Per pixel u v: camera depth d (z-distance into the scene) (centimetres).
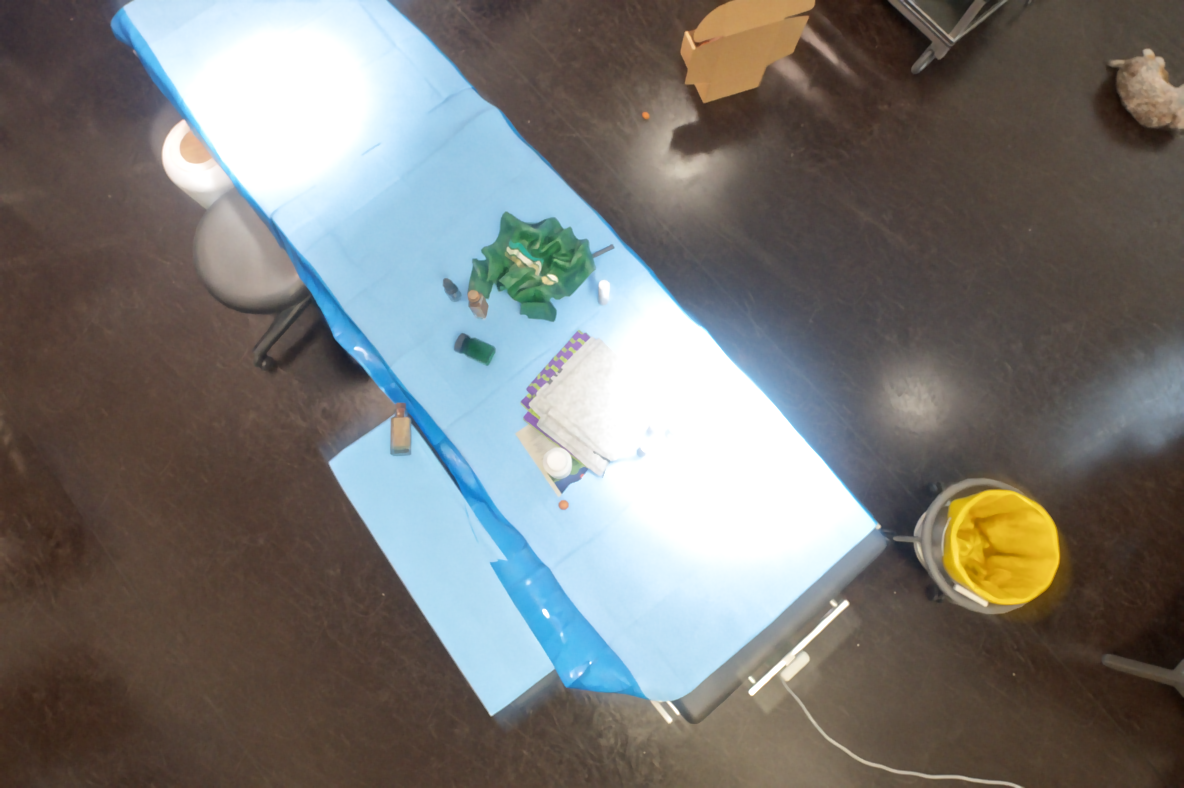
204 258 158.9
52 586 187.9
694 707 111.3
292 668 184.7
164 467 194.6
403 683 184.4
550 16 224.1
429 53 142.0
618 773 180.7
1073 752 182.5
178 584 188.5
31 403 197.7
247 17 148.7
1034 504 159.8
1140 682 186.1
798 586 115.2
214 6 150.0
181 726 181.5
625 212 210.9
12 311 203.0
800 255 208.9
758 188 213.0
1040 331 205.3
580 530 118.7
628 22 224.0
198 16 149.5
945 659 186.9
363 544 191.2
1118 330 205.7
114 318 202.9
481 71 219.8
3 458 194.5
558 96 218.4
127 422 196.9
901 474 196.5
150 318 203.0
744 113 218.0
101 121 215.4
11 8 223.7
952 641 187.9
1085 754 182.4
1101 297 207.7
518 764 180.8
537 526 118.6
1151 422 200.3
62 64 219.5
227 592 188.3
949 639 188.0
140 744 180.4
